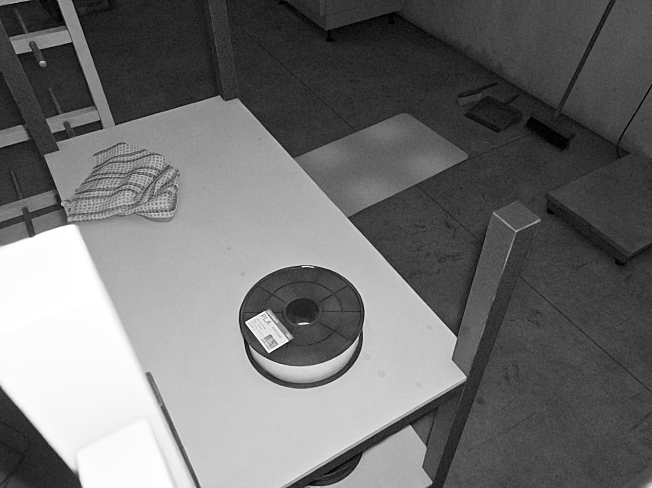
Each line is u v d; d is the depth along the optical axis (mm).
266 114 3192
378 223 2529
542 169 2793
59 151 1290
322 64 3606
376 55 3683
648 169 2602
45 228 2314
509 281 705
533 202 2616
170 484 217
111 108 3254
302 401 830
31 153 2944
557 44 3013
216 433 797
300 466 761
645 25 2572
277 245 1064
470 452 1769
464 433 1814
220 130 1346
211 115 1393
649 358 2008
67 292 182
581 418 1848
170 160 1262
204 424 807
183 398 837
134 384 220
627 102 2785
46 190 2726
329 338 831
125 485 216
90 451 226
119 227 1106
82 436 224
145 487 216
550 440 1795
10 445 978
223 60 1364
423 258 2369
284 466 762
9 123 3148
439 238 2454
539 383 1940
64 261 192
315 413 816
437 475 1132
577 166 2805
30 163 2883
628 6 2607
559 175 2756
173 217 1125
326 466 783
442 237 2458
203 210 1139
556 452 1768
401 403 826
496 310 743
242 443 786
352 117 3158
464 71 3512
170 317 945
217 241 1074
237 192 1179
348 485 1153
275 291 898
